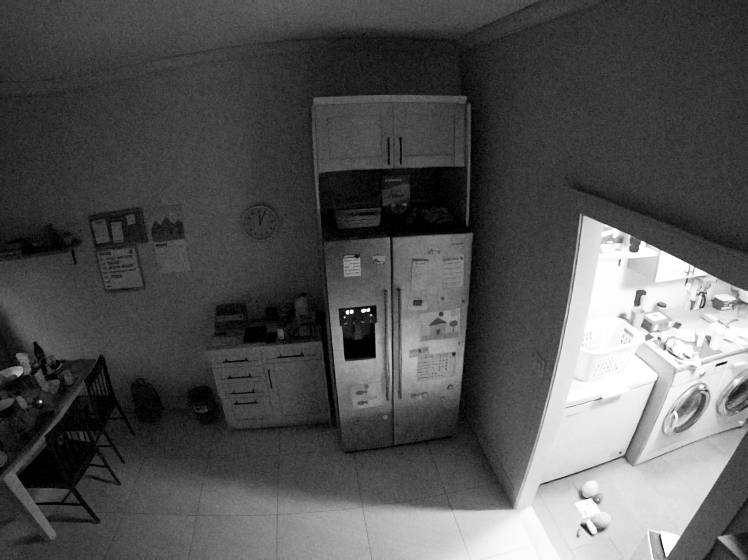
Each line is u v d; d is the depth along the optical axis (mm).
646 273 2461
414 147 2364
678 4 913
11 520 2177
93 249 2805
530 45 1772
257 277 3136
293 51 2530
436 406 2896
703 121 900
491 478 2696
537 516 2312
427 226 2542
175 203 2807
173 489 2564
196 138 2657
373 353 2679
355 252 2348
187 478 2687
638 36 1067
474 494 2570
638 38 1069
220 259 3032
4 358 2927
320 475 2803
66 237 2617
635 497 2288
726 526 894
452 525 2336
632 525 2088
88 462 2243
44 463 2125
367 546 2214
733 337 2320
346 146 2302
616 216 1367
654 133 1105
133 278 2948
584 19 1312
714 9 832
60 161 2488
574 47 1429
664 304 2779
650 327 2587
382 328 2568
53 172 2505
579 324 1836
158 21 1517
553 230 1873
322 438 3182
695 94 909
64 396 2393
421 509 2484
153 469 2726
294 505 2529
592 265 1718
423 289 2498
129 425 3027
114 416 3275
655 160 1126
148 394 3172
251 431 3244
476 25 2098
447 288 2531
